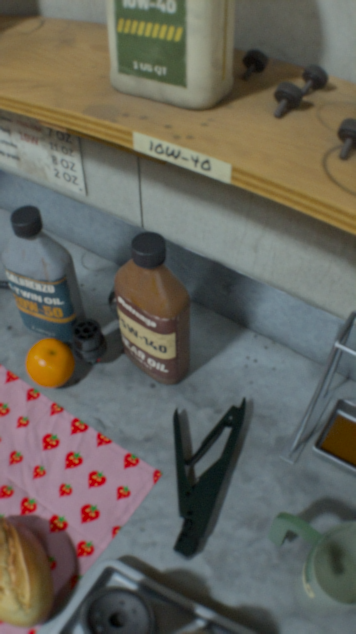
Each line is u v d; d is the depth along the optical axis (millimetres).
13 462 659
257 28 469
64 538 594
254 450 678
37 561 517
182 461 648
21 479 644
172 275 618
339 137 363
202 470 660
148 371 738
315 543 477
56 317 724
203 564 577
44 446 677
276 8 441
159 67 379
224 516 618
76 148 752
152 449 679
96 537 597
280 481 648
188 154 364
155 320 632
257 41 481
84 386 741
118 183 761
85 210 845
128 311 664
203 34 343
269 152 359
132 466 662
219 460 646
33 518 609
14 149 845
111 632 443
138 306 636
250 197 638
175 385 744
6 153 867
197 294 826
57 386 717
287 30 453
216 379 750
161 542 596
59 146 771
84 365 765
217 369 761
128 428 699
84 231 889
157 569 572
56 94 425
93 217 845
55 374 697
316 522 609
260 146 364
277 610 535
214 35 348
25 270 666
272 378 751
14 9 618
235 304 788
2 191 960
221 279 767
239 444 684
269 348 785
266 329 785
